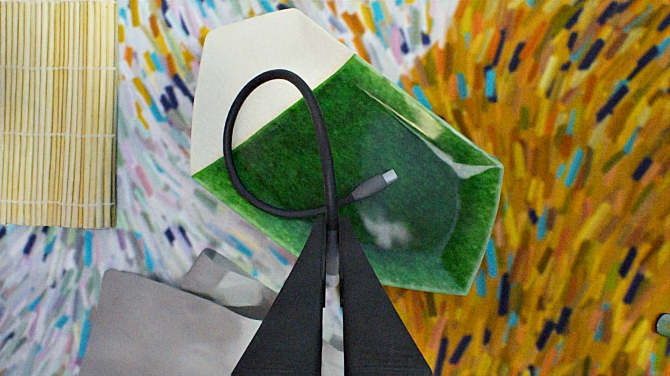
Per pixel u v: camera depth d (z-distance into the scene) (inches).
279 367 4.00
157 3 10.33
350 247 5.97
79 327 10.31
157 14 10.32
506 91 9.52
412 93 9.71
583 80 9.37
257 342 4.30
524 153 9.45
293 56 9.49
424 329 9.56
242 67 9.59
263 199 9.41
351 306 4.82
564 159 9.37
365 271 5.44
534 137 9.44
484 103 9.56
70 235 10.39
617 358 9.17
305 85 7.14
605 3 9.37
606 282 9.23
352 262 5.63
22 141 10.16
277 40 9.43
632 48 9.29
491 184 8.80
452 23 9.66
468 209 8.99
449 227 9.10
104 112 10.06
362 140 9.32
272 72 7.92
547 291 9.34
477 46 9.60
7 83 10.27
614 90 9.31
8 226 10.55
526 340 9.35
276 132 9.49
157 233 10.19
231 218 10.03
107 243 10.30
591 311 9.24
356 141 9.33
